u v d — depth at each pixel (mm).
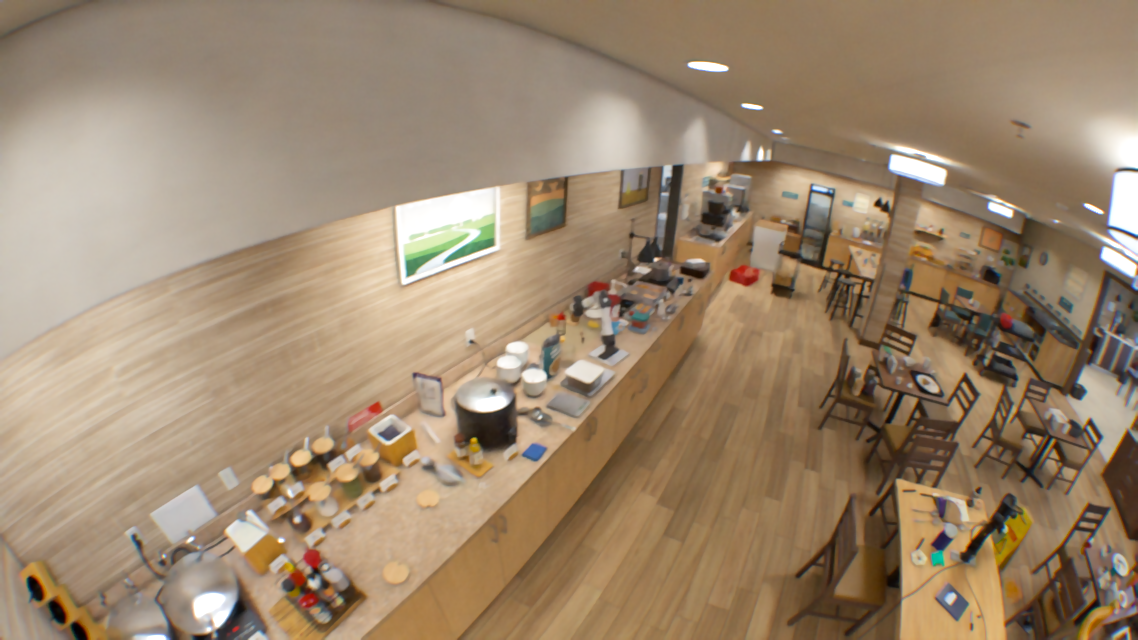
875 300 5039
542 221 3029
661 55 1225
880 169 7103
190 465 1106
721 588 2160
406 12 634
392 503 1657
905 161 2410
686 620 1964
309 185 602
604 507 2808
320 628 1001
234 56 392
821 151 7681
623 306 3747
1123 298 4432
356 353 1877
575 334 3292
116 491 752
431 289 2247
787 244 6586
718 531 2595
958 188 5826
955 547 1419
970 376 4479
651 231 5240
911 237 4478
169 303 986
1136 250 274
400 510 1628
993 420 2869
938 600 1158
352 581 1245
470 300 2571
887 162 5253
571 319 3444
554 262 3353
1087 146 388
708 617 1971
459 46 785
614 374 2800
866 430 3563
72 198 222
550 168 1239
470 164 943
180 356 1055
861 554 1820
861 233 8517
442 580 1479
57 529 408
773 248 8066
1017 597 1334
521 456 2042
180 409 1066
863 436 3480
